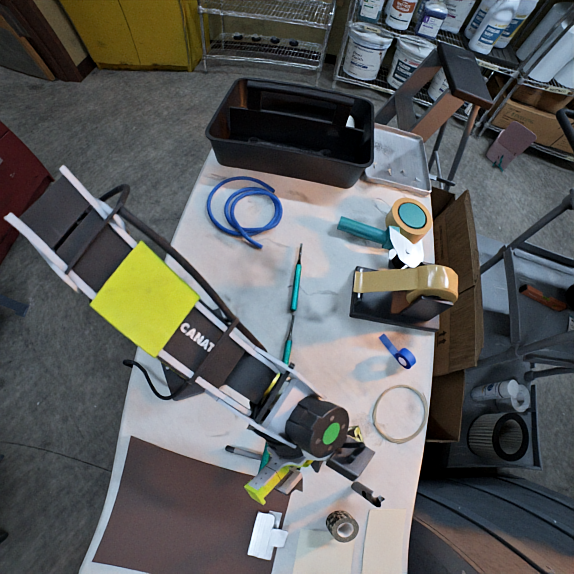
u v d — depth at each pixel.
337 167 0.689
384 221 0.747
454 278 0.545
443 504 0.670
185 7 1.610
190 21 1.722
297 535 0.467
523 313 0.902
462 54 0.913
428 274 0.542
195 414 0.540
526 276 0.963
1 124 1.149
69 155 1.638
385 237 0.689
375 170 0.806
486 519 0.585
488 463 1.037
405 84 1.139
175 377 0.546
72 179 0.200
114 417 1.134
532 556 0.453
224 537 0.449
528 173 2.069
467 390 1.156
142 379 0.551
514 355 0.849
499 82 1.896
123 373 1.214
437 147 1.411
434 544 0.472
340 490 0.511
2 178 1.193
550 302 0.898
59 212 0.197
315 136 0.773
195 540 0.441
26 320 1.223
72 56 1.824
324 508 0.494
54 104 1.821
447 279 0.532
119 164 1.633
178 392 0.480
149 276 0.249
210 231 0.686
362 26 1.703
